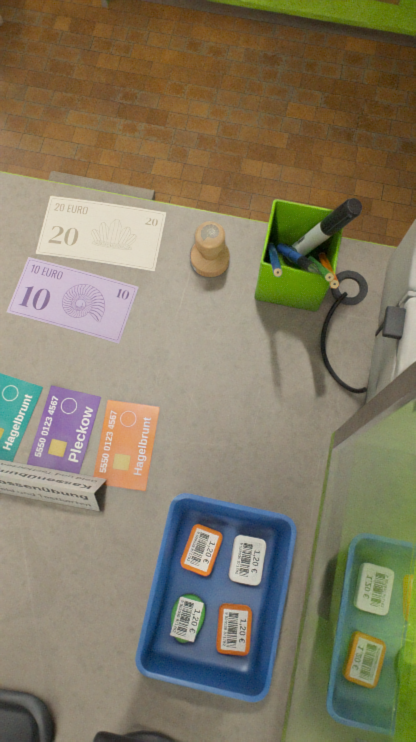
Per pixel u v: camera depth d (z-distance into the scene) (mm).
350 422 531
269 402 628
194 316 653
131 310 656
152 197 727
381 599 498
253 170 1794
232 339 646
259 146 1815
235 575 567
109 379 636
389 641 550
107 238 676
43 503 603
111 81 1878
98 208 685
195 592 578
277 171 1793
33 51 1909
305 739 530
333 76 1878
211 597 577
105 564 588
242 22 1933
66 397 630
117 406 627
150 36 1921
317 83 1872
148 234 678
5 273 668
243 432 620
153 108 1852
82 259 669
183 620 557
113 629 573
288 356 641
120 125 1837
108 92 1867
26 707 541
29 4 1956
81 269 668
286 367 638
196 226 681
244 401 629
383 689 540
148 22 1935
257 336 647
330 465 591
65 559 589
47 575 585
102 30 1928
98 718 553
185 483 607
